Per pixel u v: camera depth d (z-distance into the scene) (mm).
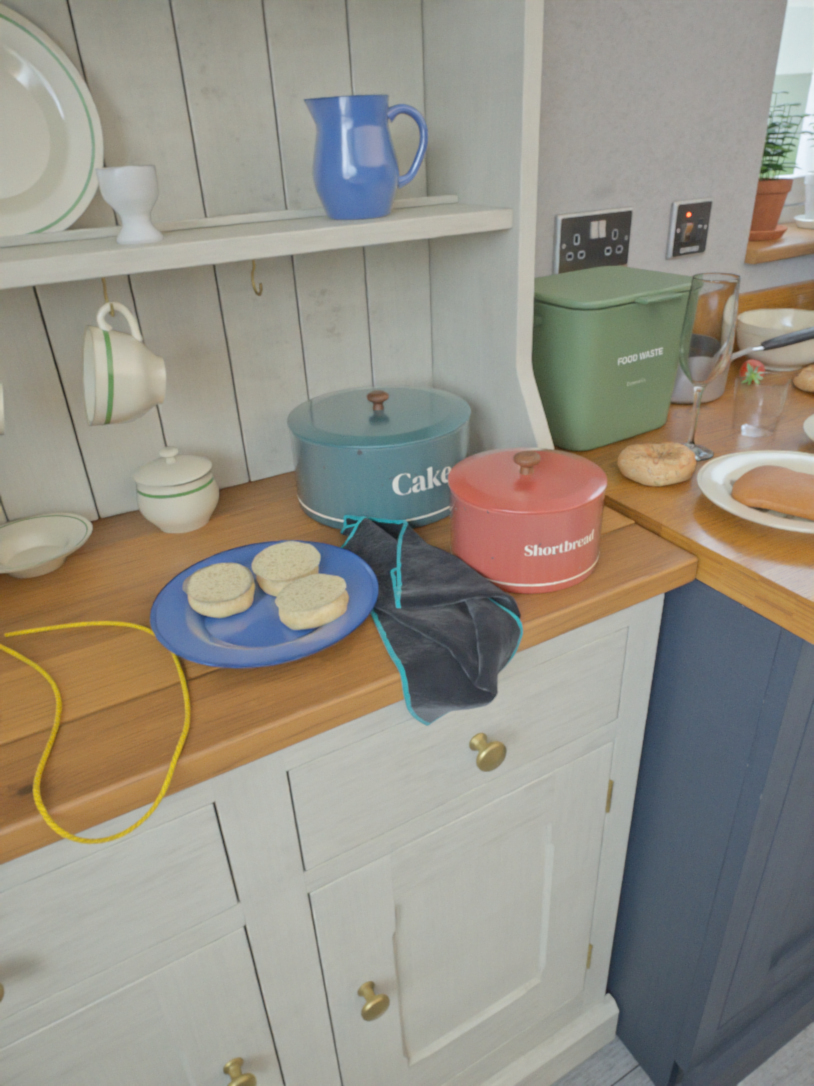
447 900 827
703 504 812
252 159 790
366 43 798
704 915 897
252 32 742
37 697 591
